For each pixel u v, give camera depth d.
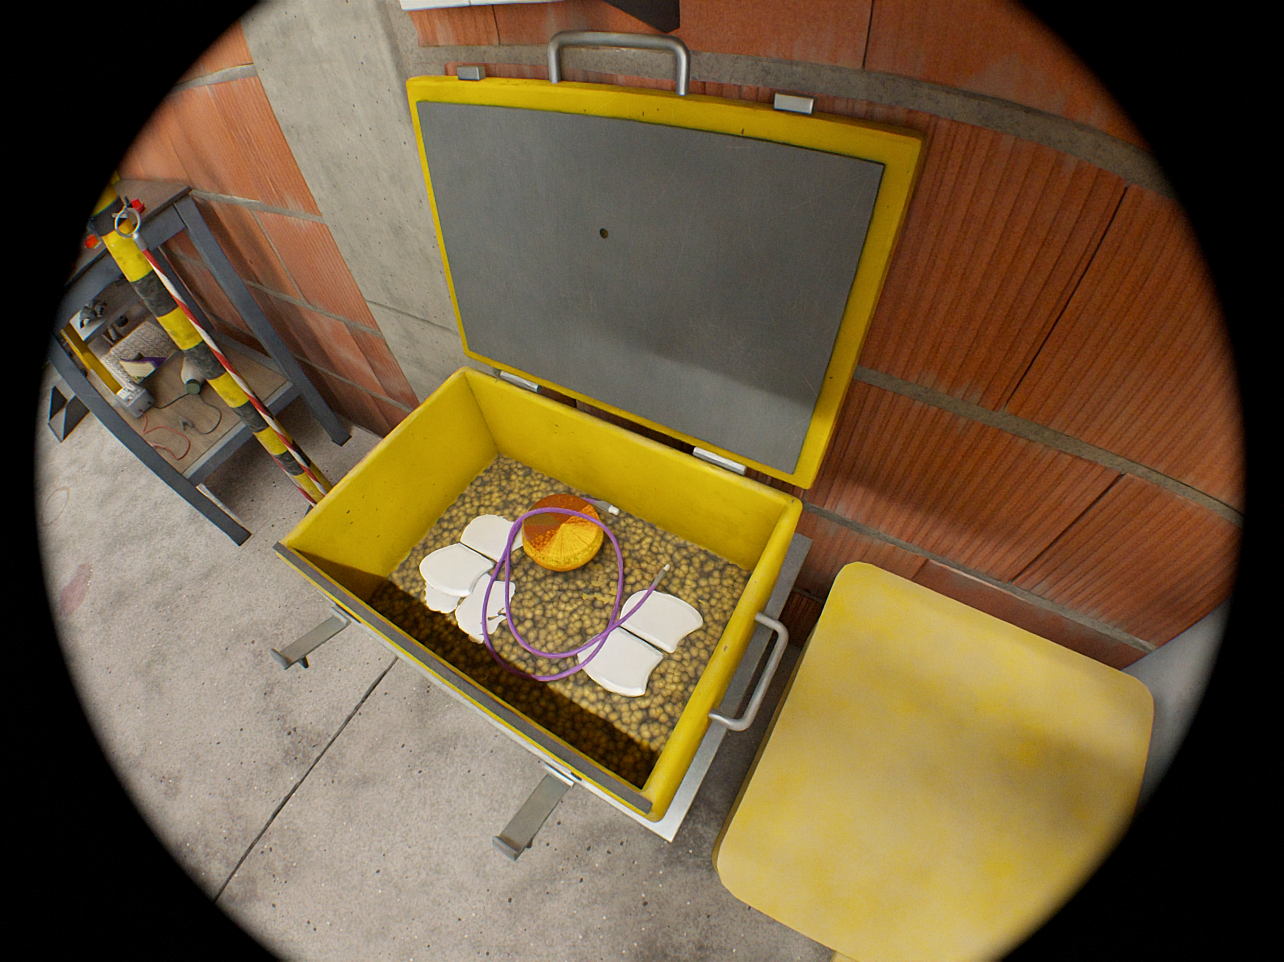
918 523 0.629
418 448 0.671
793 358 0.444
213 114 0.747
